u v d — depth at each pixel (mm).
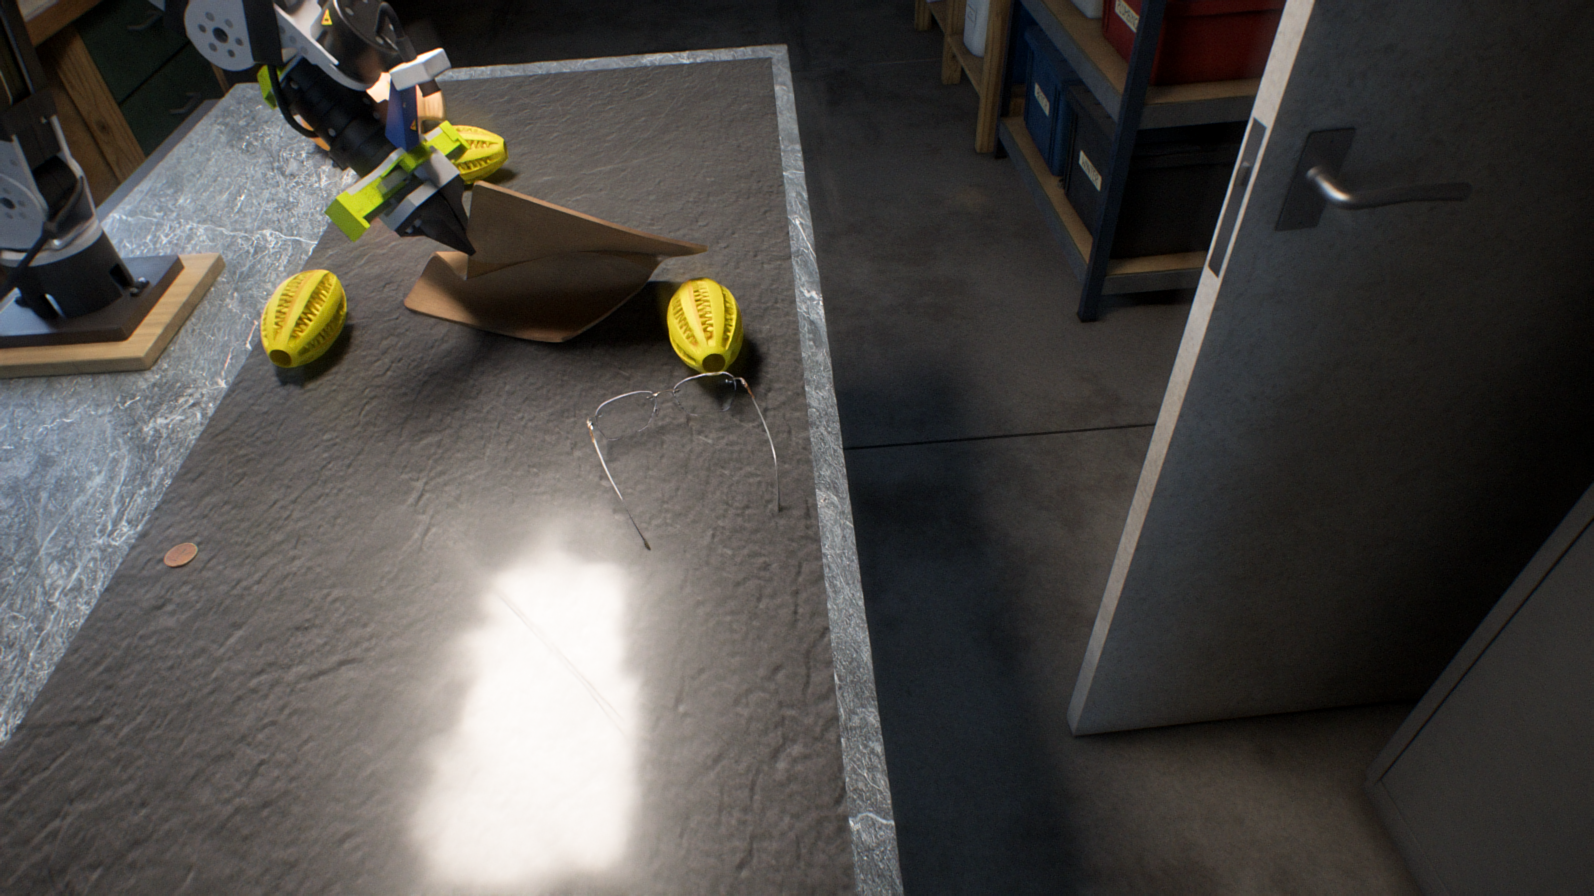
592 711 615
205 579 722
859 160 3170
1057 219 2560
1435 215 936
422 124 1309
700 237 1051
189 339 968
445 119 1339
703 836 549
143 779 599
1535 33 821
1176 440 1119
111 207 1207
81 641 685
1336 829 1440
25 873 559
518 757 594
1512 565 1345
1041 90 2753
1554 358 1080
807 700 611
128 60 2273
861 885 523
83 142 2275
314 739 612
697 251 874
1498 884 1212
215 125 1376
